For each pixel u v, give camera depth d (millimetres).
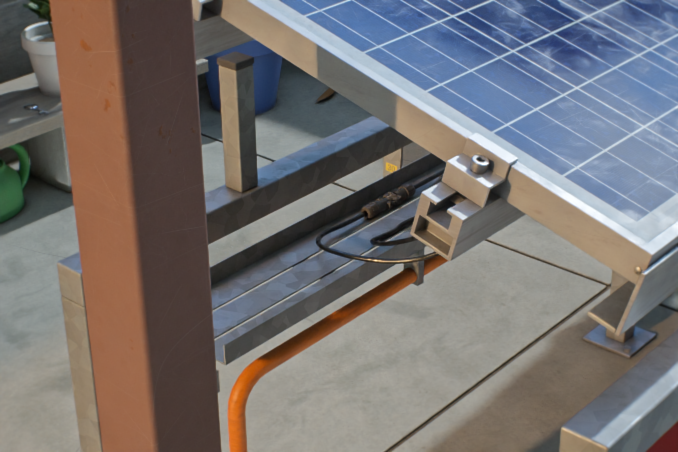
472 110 999
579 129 1007
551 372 2328
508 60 1075
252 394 2274
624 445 922
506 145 968
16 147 2917
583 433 915
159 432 967
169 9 844
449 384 2297
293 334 2449
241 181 1442
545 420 2199
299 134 3300
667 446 1855
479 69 1053
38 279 2645
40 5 2881
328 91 3559
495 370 2343
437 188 956
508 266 2677
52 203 2957
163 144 878
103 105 852
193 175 910
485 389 2282
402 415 2215
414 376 2320
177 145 888
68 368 2352
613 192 945
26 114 2834
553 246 2753
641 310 931
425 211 952
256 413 2224
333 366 2351
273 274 1405
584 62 1097
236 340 1250
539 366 2345
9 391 2289
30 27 2934
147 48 840
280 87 3594
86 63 848
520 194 947
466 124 981
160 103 864
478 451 2124
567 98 1043
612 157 983
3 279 2646
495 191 962
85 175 897
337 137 1586
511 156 947
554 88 1052
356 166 1588
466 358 2371
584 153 980
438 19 1109
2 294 2592
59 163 2984
